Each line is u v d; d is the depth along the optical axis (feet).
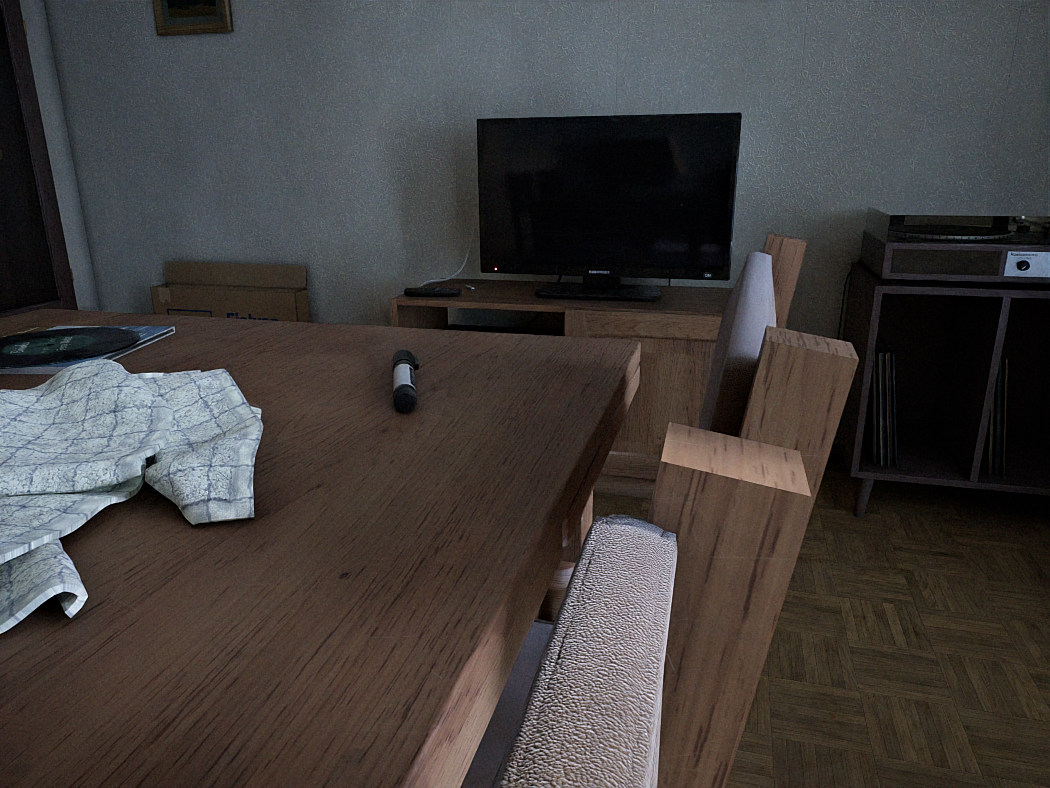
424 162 8.201
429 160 8.180
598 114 7.570
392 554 1.288
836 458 7.898
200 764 0.844
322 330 2.976
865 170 7.074
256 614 1.122
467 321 8.613
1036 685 4.550
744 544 0.539
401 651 1.034
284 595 1.170
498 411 2.007
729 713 0.584
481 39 7.663
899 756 4.025
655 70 7.310
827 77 6.935
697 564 0.553
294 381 2.296
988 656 4.817
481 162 7.067
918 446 6.985
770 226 7.443
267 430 1.883
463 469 1.636
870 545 6.195
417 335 2.876
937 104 6.765
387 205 8.462
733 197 6.561
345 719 0.910
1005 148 6.724
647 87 7.374
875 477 6.425
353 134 8.326
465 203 8.212
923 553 6.063
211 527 1.389
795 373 0.884
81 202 9.563
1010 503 6.911
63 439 1.570
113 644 1.055
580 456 1.712
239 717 0.915
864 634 5.049
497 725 2.206
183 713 0.922
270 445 1.784
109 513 1.448
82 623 1.104
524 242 7.179
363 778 0.823
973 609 5.314
